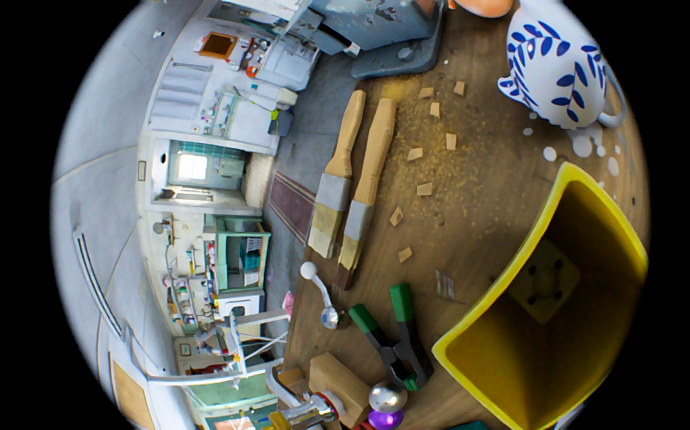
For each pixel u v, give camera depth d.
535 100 0.058
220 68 1.669
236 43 1.583
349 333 0.215
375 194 0.189
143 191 1.573
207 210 2.455
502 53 0.085
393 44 0.161
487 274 0.113
